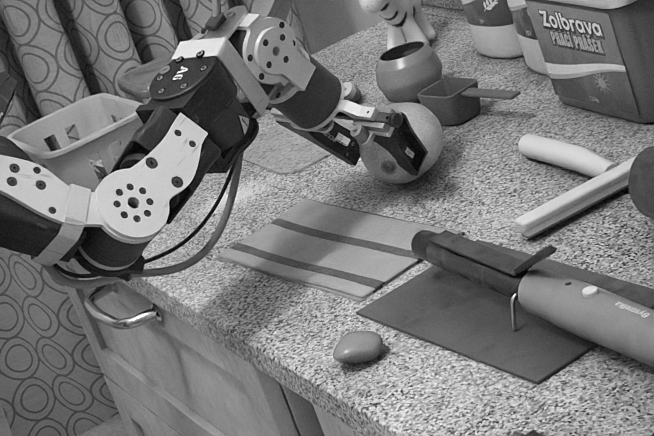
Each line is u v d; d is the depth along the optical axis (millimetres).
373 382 1252
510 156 1575
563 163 1481
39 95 2066
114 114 1946
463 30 1994
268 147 1831
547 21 1596
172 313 1566
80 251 1352
